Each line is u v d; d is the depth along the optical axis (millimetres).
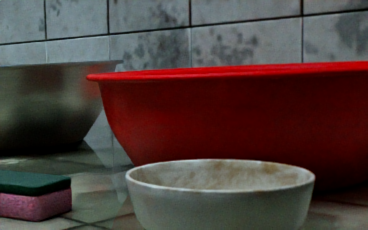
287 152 556
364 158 578
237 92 544
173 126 584
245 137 555
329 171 573
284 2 955
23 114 906
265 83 535
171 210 373
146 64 1185
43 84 898
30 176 568
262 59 991
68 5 1349
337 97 537
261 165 444
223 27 1043
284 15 956
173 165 462
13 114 903
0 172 596
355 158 572
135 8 1195
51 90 906
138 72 817
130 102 617
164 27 1143
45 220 529
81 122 980
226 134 559
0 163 846
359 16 870
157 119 594
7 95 888
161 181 456
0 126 913
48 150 951
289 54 955
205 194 358
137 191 393
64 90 917
